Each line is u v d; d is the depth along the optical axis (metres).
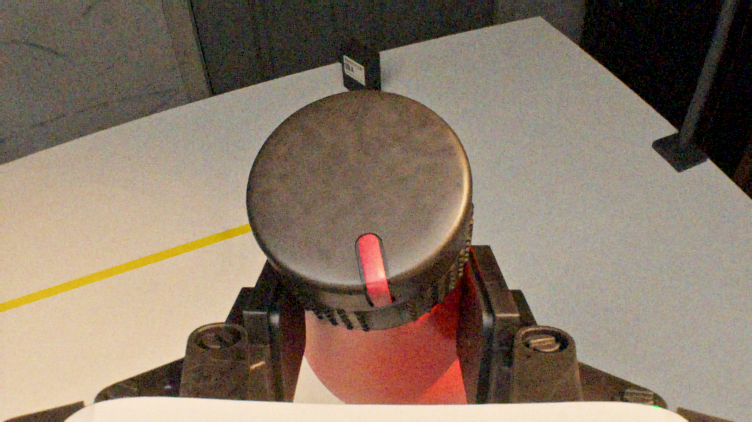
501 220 0.680
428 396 0.173
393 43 1.749
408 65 0.919
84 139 0.830
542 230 0.666
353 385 0.169
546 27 0.996
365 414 0.078
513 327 0.115
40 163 0.796
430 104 0.844
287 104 0.859
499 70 0.901
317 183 0.113
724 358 0.529
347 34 1.665
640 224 0.665
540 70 0.899
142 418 0.075
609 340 0.559
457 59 0.927
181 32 1.452
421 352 0.154
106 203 0.729
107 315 0.605
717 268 0.610
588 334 0.566
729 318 0.562
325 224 0.109
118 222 0.704
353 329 0.139
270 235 0.110
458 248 0.113
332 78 0.902
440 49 0.950
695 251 0.630
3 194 0.753
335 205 0.111
